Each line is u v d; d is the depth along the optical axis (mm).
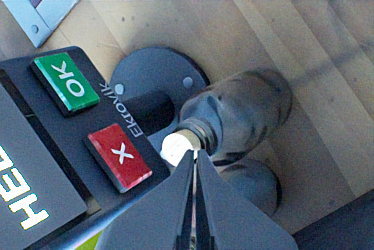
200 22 331
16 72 243
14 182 209
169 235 144
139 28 353
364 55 291
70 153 238
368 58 291
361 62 293
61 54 260
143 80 354
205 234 162
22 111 232
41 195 214
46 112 242
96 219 228
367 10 285
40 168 221
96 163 245
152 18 346
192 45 338
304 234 308
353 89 299
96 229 229
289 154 326
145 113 322
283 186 333
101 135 248
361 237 238
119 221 151
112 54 368
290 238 145
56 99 246
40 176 219
